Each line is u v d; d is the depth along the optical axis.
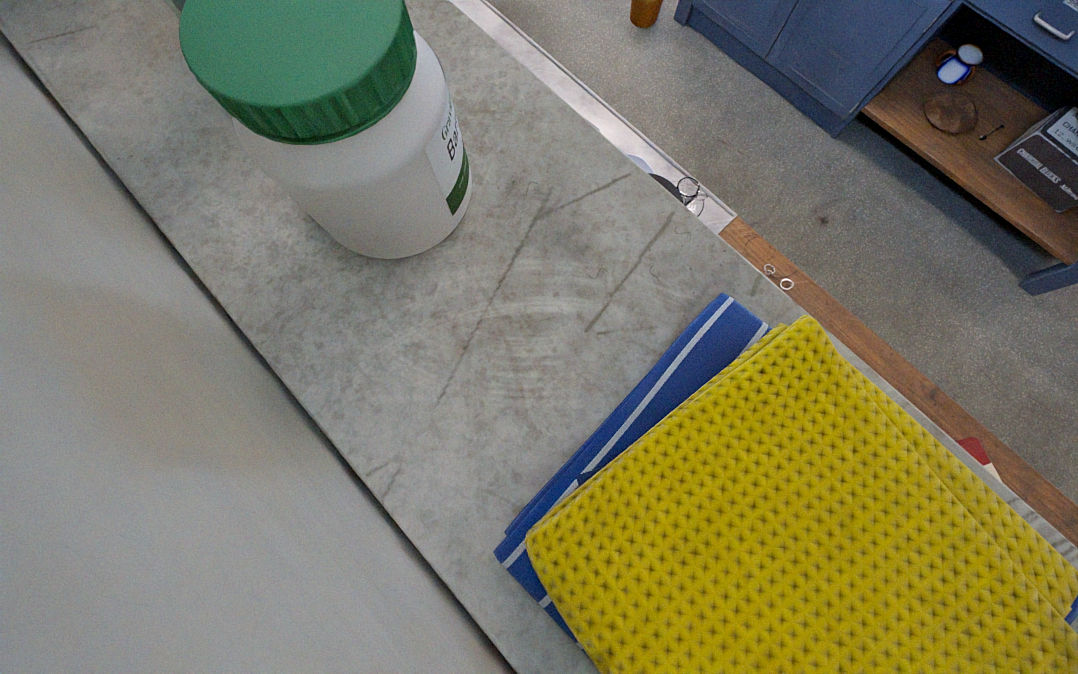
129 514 0.095
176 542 0.099
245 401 0.174
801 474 0.166
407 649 0.139
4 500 0.077
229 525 0.117
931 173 1.824
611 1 2.052
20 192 0.155
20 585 0.070
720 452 0.168
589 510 0.161
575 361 0.209
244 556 0.113
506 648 0.180
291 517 0.141
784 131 1.876
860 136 1.869
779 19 1.681
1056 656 0.150
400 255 0.214
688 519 0.162
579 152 0.238
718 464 0.167
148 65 0.252
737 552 0.159
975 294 1.694
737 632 0.153
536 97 0.246
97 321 0.136
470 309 0.216
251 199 0.231
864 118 1.891
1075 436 1.562
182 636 0.085
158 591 0.087
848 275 1.714
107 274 0.161
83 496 0.090
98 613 0.076
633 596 0.155
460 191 0.206
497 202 0.230
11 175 0.159
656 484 0.164
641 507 0.162
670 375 0.195
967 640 0.152
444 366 0.209
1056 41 1.190
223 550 0.109
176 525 0.103
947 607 0.155
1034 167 1.548
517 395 0.205
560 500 0.180
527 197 0.231
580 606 0.155
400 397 0.205
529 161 0.236
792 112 1.899
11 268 0.122
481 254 0.223
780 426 0.170
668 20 2.024
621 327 0.213
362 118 0.141
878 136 1.869
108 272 0.163
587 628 0.154
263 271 0.221
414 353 0.210
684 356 0.197
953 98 1.640
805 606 0.155
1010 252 1.736
